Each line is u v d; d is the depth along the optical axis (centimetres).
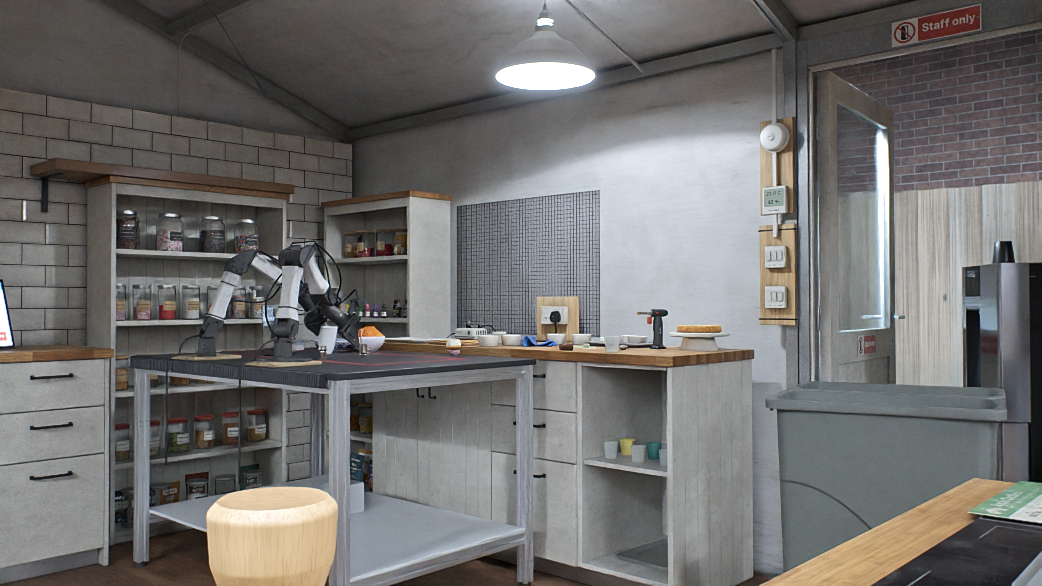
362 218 524.5
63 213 412.1
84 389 362.2
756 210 360.0
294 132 524.8
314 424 431.8
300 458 505.1
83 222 418.7
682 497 313.0
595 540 344.9
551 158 436.8
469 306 477.6
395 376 290.2
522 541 335.7
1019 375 303.5
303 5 418.2
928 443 191.2
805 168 340.1
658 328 357.1
